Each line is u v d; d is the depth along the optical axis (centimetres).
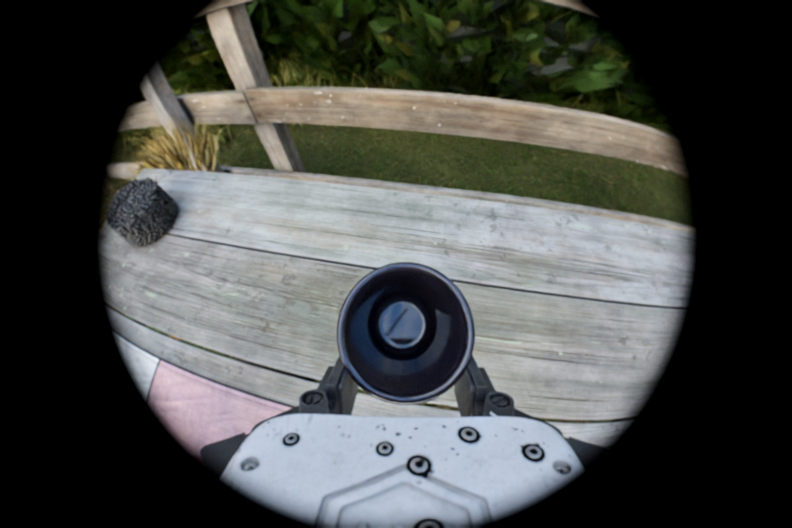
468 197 116.1
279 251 38.9
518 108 78.5
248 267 37.6
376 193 44.8
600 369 28.3
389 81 188.2
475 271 36.2
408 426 7.4
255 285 35.9
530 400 27.2
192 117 102.6
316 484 5.4
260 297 34.9
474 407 11.0
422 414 27.0
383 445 6.6
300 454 6.3
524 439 6.7
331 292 35.1
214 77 169.2
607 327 31.0
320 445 6.6
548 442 6.5
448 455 6.3
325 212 42.8
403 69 161.7
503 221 40.8
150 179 40.2
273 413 27.1
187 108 98.7
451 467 5.9
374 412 27.3
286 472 5.7
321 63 185.3
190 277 36.8
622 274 35.0
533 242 38.5
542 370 28.8
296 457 6.2
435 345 17.2
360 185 122.3
